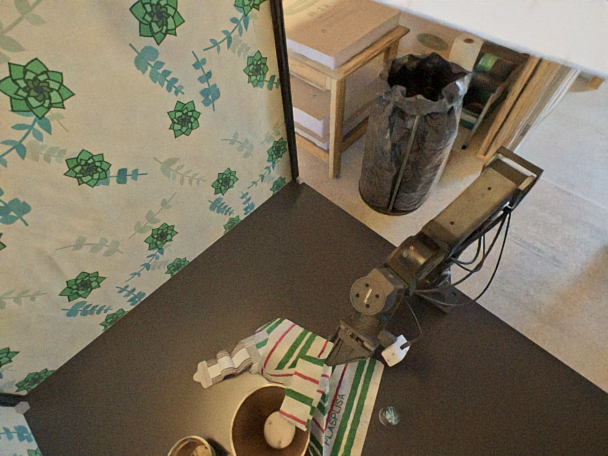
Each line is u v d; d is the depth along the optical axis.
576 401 0.726
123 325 0.864
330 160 2.131
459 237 0.535
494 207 0.542
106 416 0.749
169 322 0.863
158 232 0.797
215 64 0.648
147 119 0.609
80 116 0.523
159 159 0.678
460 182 2.211
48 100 0.480
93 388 0.783
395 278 0.524
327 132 2.037
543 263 1.860
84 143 0.551
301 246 0.972
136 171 0.655
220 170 0.833
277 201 1.070
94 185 0.607
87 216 0.632
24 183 0.520
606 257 1.864
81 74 0.492
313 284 0.904
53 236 0.605
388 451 0.690
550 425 0.703
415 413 0.725
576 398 0.729
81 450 0.715
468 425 0.709
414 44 2.999
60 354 0.791
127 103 0.565
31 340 0.704
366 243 0.968
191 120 0.681
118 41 0.502
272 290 0.899
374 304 0.489
